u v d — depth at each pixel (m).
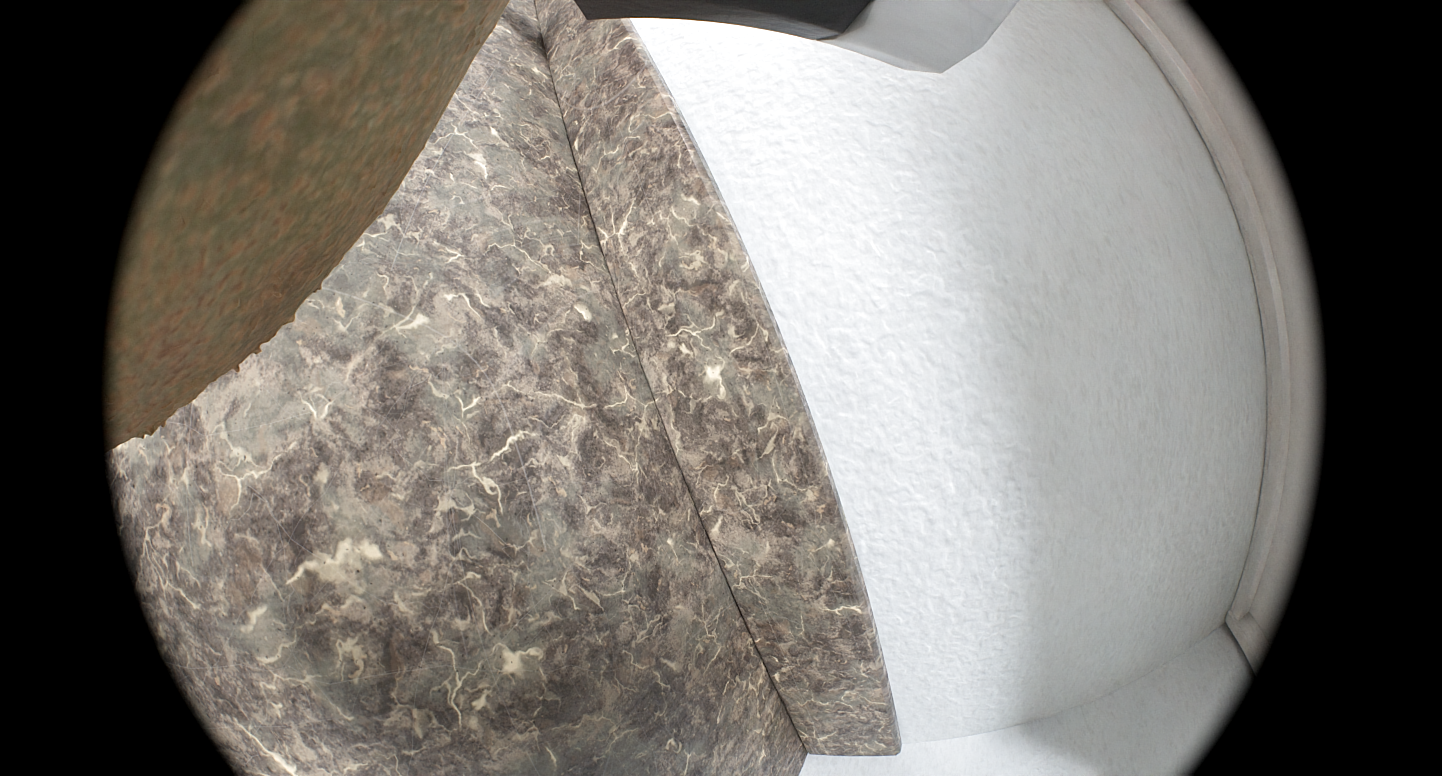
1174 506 0.099
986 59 0.120
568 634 0.137
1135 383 0.117
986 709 0.175
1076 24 0.067
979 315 0.165
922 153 0.160
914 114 0.156
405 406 0.112
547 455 0.167
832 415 0.214
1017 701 0.161
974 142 0.143
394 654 0.072
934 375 0.182
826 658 0.219
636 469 0.217
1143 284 0.105
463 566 0.112
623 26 0.209
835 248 0.196
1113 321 0.122
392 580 0.085
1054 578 0.152
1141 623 0.104
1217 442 0.074
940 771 0.161
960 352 0.173
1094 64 0.075
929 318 0.178
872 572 0.215
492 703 0.093
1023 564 0.164
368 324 0.103
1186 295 0.084
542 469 0.162
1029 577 0.162
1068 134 0.109
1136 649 0.102
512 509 0.141
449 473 0.121
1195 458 0.088
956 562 0.187
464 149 0.160
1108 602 0.127
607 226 0.245
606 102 0.229
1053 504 0.153
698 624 0.210
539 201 0.210
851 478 0.214
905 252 0.178
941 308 0.174
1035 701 0.152
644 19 0.218
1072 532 0.146
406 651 0.077
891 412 0.197
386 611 0.078
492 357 0.156
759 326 0.206
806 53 0.173
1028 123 0.122
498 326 0.163
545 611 0.134
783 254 0.211
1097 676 0.121
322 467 0.076
